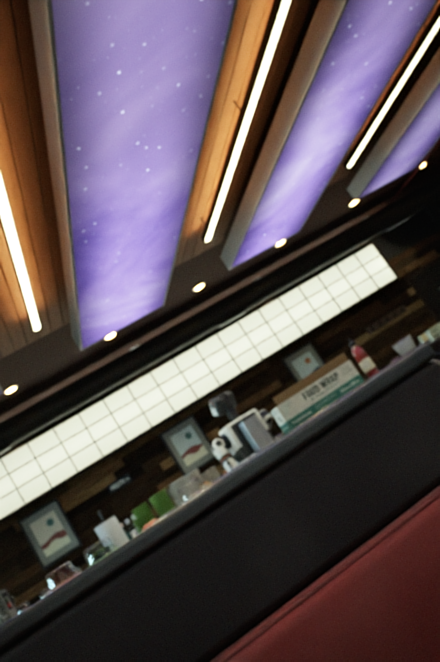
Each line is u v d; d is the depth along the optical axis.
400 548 0.749
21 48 2.666
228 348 8.355
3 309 4.748
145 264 4.808
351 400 0.830
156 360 7.579
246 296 7.935
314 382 3.301
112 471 7.673
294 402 3.252
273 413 3.324
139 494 7.632
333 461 0.802
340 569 0.740
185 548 0.740
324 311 8.751
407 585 0.731
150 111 3.090
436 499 0.785
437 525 0.764
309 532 0.768
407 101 5.418
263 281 8.046
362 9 3.410
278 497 0.776
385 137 5.856
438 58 4.936
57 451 7.591
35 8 2.289
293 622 0.706
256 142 4.773
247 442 4.555
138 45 2.626
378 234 8.694
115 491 7.609
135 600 0.714
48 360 6.417
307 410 3.248
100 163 3.234
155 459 7.799
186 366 8.185
